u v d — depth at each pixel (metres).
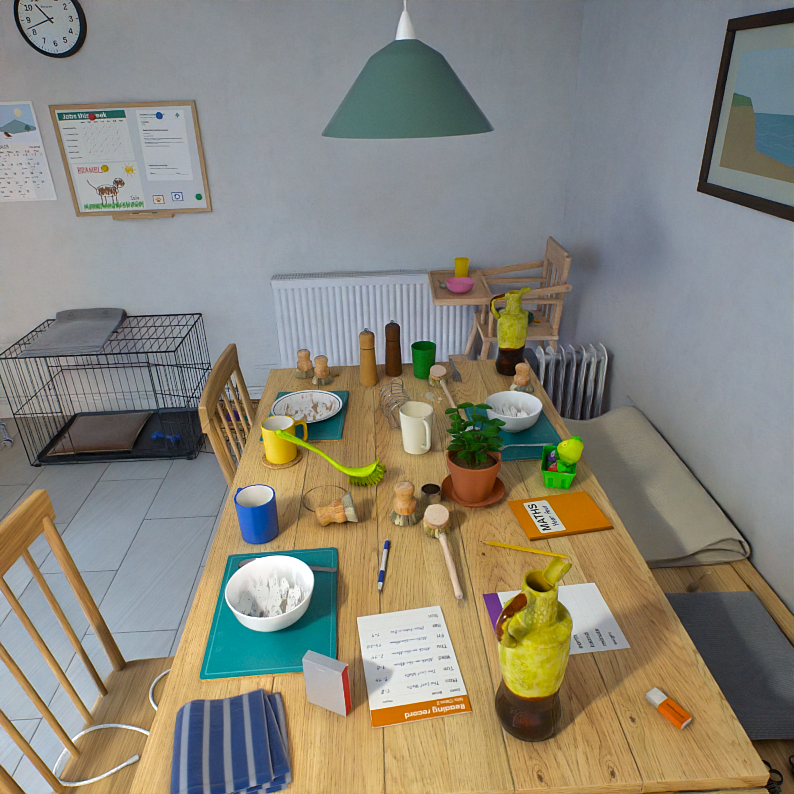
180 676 0.980
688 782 0.816
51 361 3.281
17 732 1.045
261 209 2.972
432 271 2.952
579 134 2.776
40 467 2.944
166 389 3.381
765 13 1.425
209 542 2.420
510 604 0.755
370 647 1.016
